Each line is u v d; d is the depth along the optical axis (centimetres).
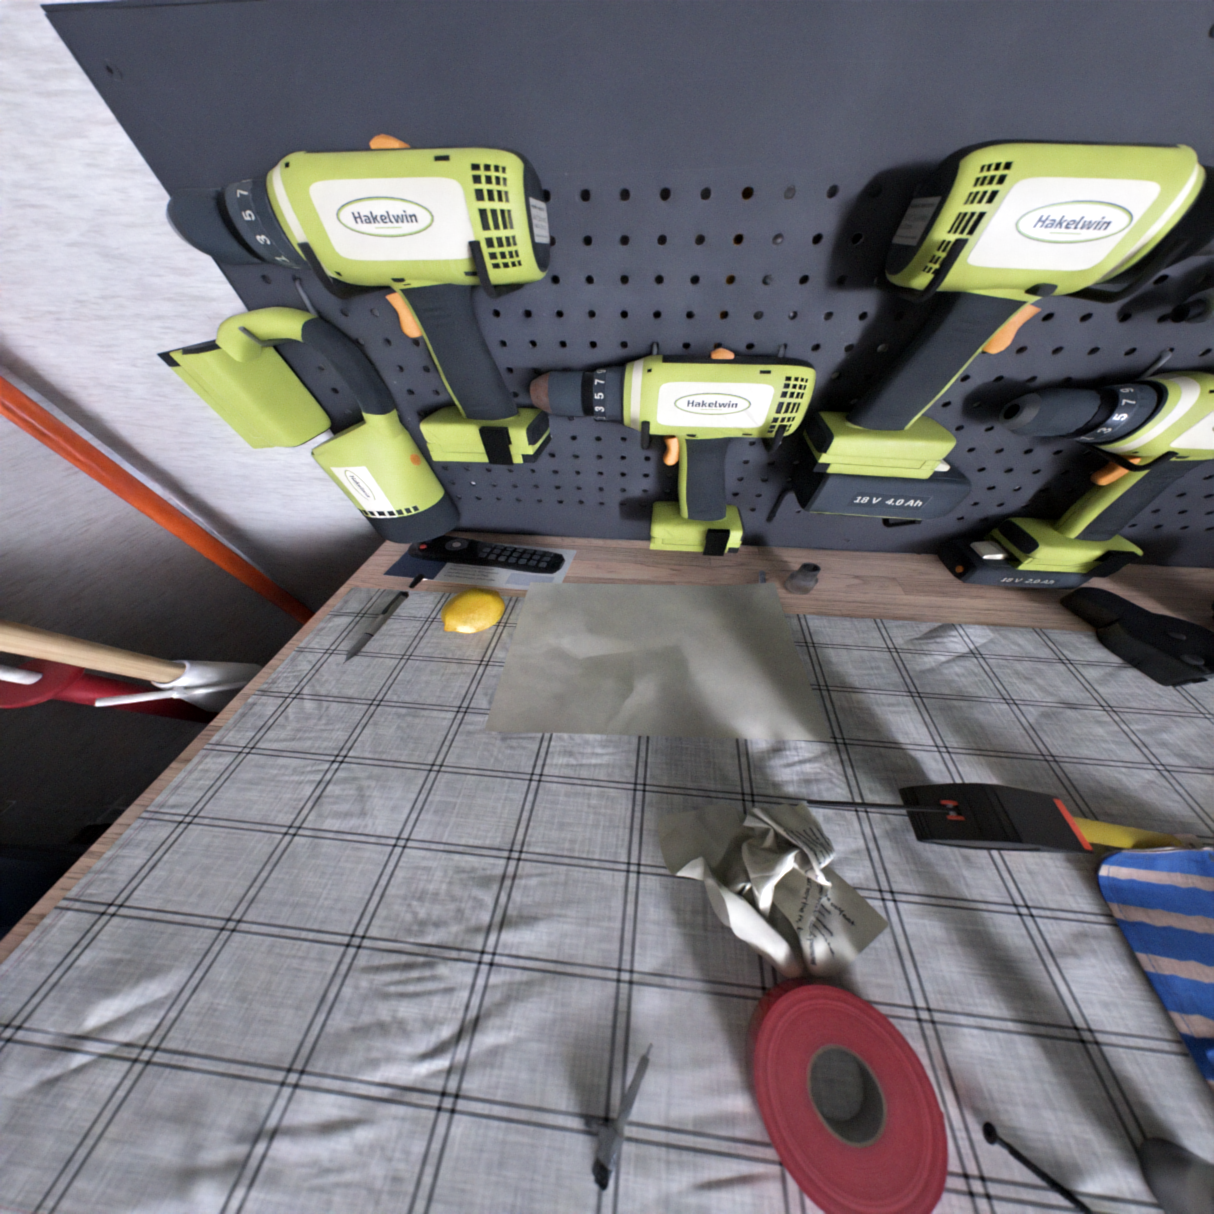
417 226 23.4
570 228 27.5
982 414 35.7
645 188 25.5
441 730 33.4
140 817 28.5
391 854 26.7
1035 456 38.6
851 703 35.1
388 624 42.5
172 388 45.0
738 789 29.7
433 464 46.2
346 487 39.6
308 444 50.0
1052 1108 18.8
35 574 48.3
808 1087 18.3
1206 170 19.4
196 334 39.6
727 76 21.6
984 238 21.0
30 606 48.1
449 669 38.1
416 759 31.6
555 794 29.5
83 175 30.2
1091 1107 18.9
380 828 27.9
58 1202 17.2
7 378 44.8
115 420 49.5
